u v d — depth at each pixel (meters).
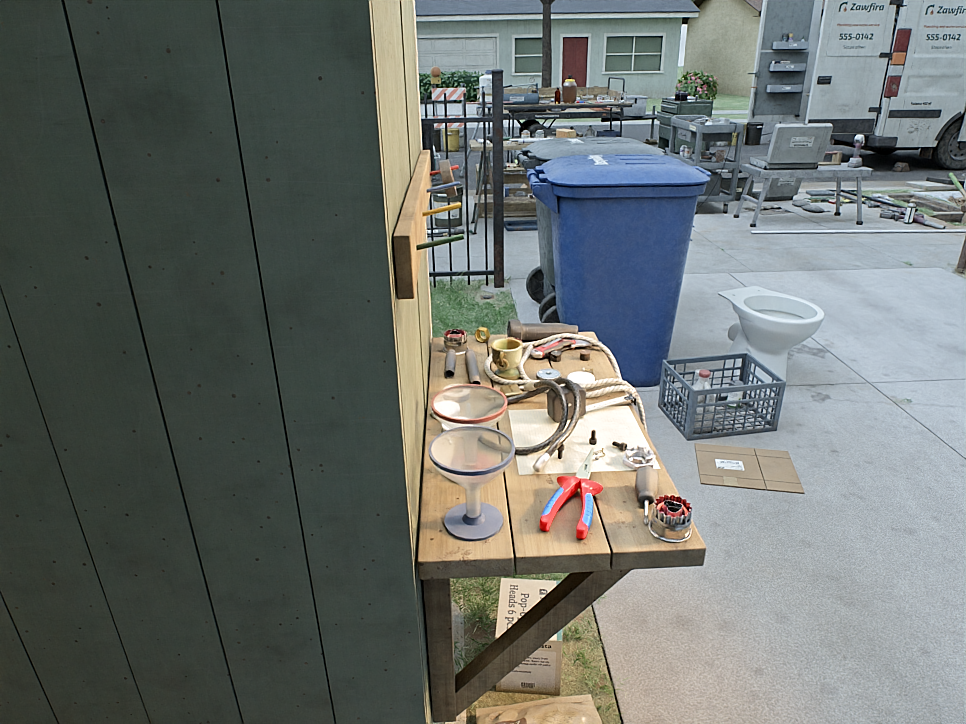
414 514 0.858
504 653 1.000
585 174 2.667
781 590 1.922
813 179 8.304
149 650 0.857
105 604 0.823
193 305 0.663
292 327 0.677
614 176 2.656
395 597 0.835
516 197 6.010
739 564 2.025
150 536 0.780
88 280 0.647
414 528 0.850
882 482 2.394
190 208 0.623
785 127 5.537
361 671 0.888
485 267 4.513
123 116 0.586
